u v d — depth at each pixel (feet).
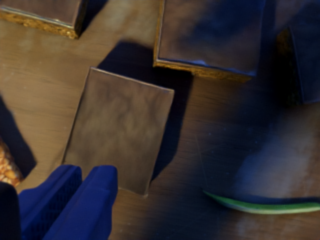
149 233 0.942
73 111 0.928
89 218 0.357
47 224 0.399
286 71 0.994
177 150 0.967
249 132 1.003
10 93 0.904
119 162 0.845
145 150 0.857
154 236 0.944
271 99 1.019
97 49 0.947
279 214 1.004
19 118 0.905
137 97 0.861
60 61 0.929
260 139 1.007
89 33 0.946
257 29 0.922
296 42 0.938
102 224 0.379
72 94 0.930
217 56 0.901
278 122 1.019
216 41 0.902
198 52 0.893
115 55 0.954
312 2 1.059
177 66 0.915
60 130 0.920
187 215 0.961
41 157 0.908
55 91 0.923
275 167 1.010
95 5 0.952
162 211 0.951
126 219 0.935
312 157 1.031
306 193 1.021
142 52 0.966
